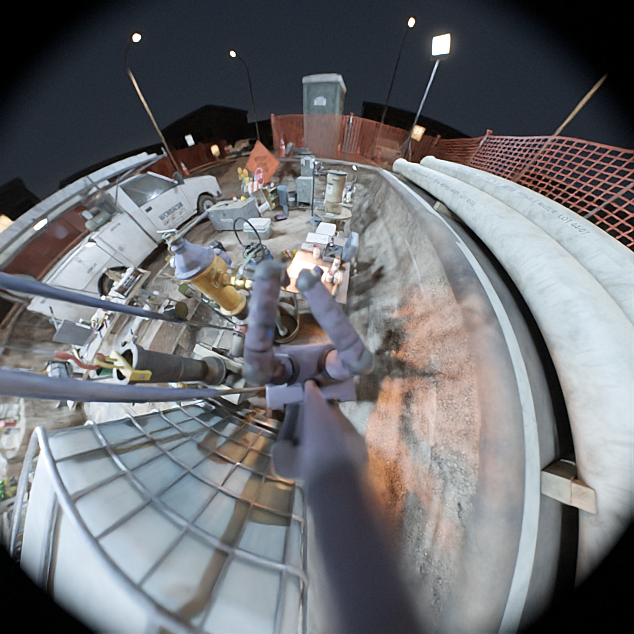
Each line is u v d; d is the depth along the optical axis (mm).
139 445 256
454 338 496
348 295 1910
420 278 845
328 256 1213
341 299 1035
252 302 356
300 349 622
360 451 206
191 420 617
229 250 2468
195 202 2532
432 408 472
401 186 1338
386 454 591
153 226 1797
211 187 2751
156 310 1414
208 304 1102
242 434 725
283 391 534
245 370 371
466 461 218
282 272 375
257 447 641
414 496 297
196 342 1565
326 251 1248
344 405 1130
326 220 2038
